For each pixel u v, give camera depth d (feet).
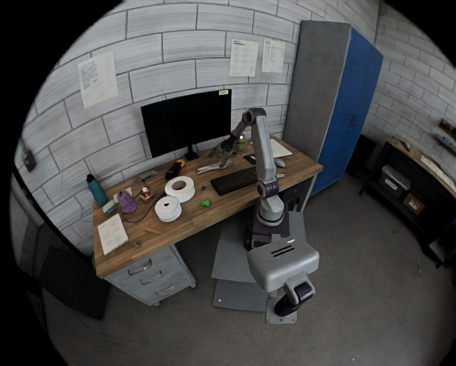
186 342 3.061
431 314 3.178
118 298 3.414
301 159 4.020
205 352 2.964
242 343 3.218
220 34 2.270
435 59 2.379
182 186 2.996
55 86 0.955
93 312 2.629
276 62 3.430
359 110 4.524
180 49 2.127
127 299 3.471
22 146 0.884
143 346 2.730
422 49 2.600
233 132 2.560
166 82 2.468
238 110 3.920
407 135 5.745
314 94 3.828
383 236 5.625
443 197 5.050
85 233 3.041
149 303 3.123
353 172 8.094
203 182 3.166
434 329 2.724
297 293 0.676
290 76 3.980
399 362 2.364
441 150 4.446
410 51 3.196
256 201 2.844
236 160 3.745
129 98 2.216
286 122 5.101
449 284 3.821
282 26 2.657
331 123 4.040
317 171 3.834
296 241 0.856
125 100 2.188
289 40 3.064
